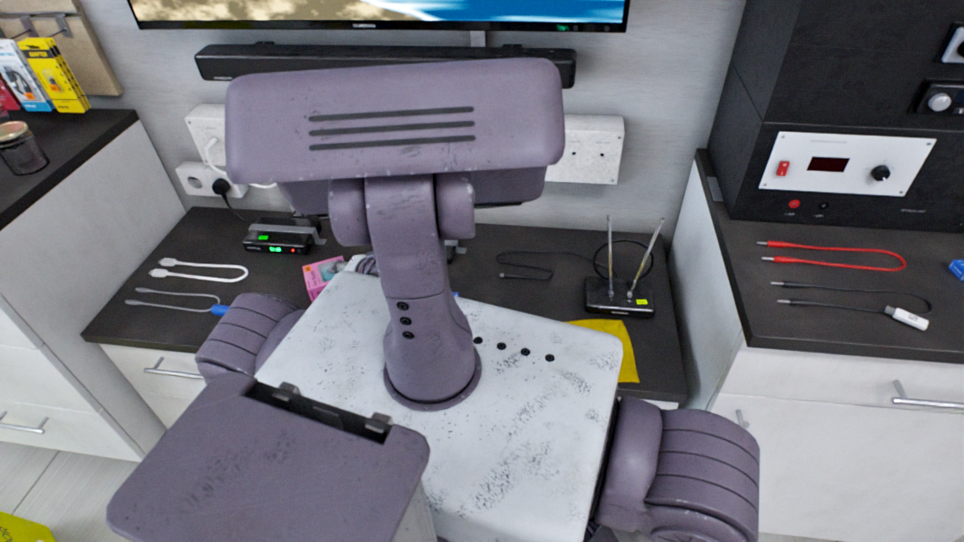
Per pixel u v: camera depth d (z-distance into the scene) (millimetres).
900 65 764
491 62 293
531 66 290
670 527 408
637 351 1083
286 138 284
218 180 1383
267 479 247
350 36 1125
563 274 1256
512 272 1268
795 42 766
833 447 980
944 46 736
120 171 1295
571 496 358
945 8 707
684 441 430
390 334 406
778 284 855
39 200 1090
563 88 1047
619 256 1295
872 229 953
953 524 1110
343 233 308
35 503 1449
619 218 1341
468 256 1316
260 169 282
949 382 821
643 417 440
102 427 1327
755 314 816
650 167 1232
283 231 1358
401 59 1053
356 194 300
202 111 1253
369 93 287
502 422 401
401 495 240
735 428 435
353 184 302
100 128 1256
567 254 1308
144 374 1290
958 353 750
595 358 442
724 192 1027
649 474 416
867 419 911
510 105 287
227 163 286
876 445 958
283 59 1085
